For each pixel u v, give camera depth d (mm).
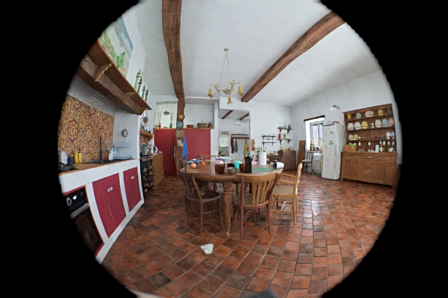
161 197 2543
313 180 3675
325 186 2882
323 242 944
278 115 5965
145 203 2098
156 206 2057
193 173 1371
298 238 1160
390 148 1553
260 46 2299
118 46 837
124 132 1897
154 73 2991
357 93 2589
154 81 3412
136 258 723
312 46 1801
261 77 3622
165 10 996
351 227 967
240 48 2410
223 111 6149
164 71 3014
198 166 2073
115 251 670
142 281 467
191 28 1691
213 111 5965
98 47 373
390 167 1358
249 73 3492
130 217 1431
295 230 1340
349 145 2922
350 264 422
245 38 2073
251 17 1474
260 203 1300
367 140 2408
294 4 940
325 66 2517
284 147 5819
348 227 1000
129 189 1614
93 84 688
